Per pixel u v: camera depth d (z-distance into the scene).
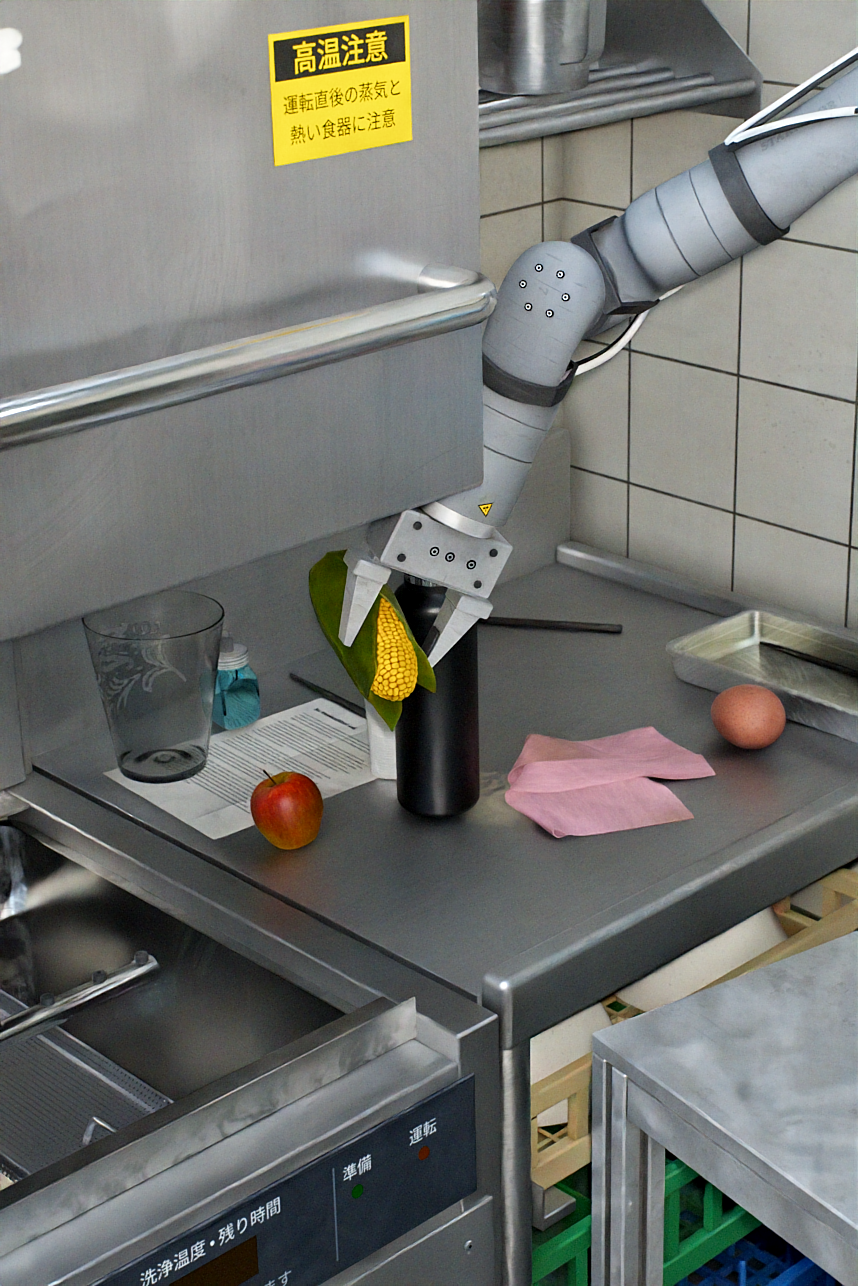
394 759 2.067
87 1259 1.480
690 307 2.389
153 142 1.282
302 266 1.382
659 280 1.594
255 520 1.409
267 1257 1.586
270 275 1.366
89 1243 1.496
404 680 1.687
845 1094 1.596
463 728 1.969
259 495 1.406
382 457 1.470
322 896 1.876
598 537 2.583
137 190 1.283
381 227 1.418
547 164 2.450
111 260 1.284
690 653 2.285
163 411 1.337
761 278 2.309
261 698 2.251
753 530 2.411
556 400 1.630
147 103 1.273
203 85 1.296
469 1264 1.753
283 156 1.349
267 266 1.363
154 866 1.931
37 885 2.054
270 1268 1.592
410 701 1.958
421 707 1.955
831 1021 1.683
